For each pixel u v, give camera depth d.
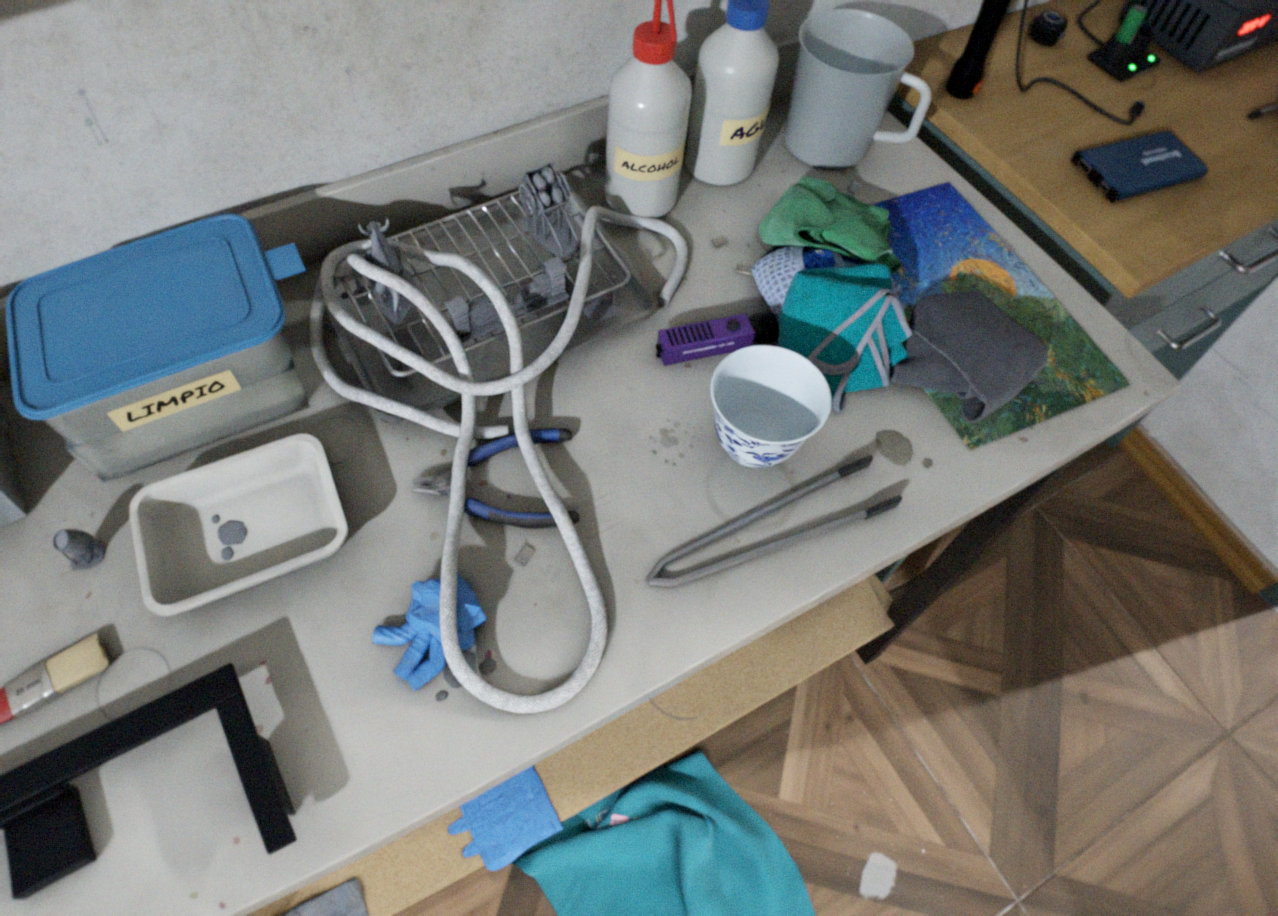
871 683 1.339
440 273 0.750
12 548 0.596
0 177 0.582
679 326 0.693
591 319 0.723
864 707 1.317
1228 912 1.156
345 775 0.517
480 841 1.051
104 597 0.577
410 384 0.667
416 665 0.549
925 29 0.969
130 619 0.569
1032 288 0.750
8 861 0.471
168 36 0.571
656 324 0.723
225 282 0.598
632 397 0.679
